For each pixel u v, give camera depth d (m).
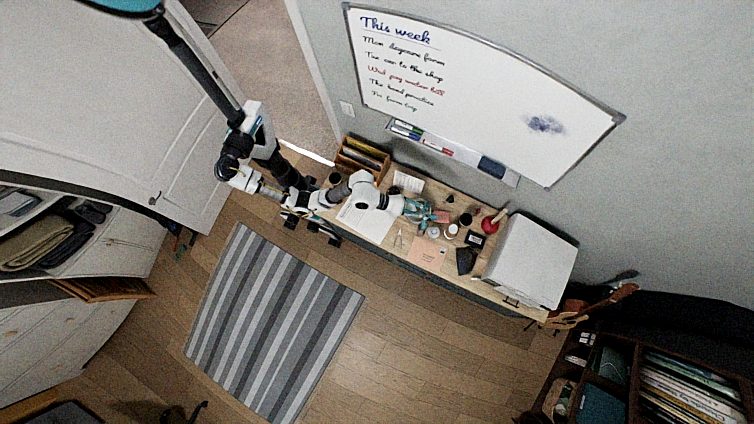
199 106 1.730
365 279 2.299
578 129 0.722
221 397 2.006
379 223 1.595
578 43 0.490
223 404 1.985
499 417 1.847
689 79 0.459
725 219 0.704
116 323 2.154
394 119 1.273
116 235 1.885
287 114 2.801
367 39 0.867
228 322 2.228
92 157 1.169
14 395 1.887
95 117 1.120
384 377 2.056
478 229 1.554
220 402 1.991
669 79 0.467
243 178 1.103
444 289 2.238
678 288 1.167
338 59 1.062
